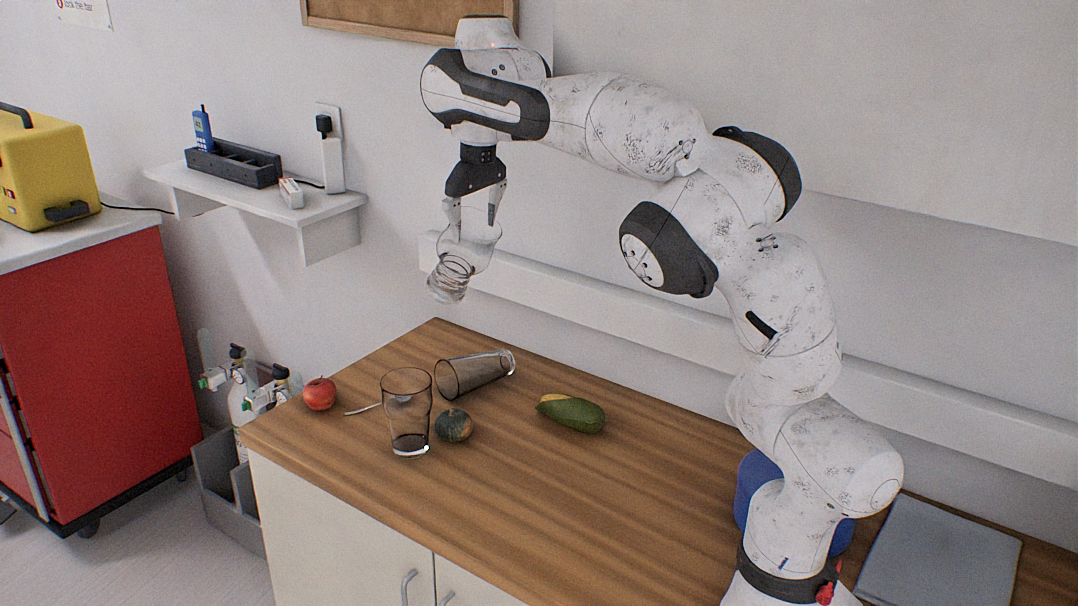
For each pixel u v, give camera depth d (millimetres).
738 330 885
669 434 1570
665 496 1408
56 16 2469
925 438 1330
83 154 2220
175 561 2449
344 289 2156
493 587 1286
